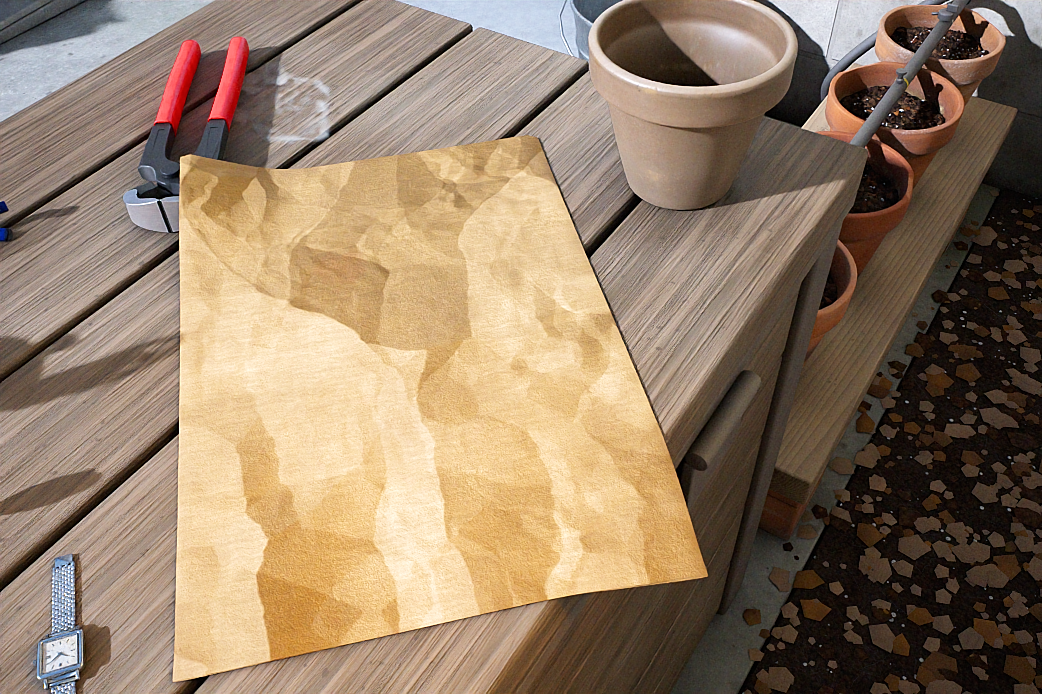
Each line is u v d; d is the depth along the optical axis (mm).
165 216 571
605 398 480
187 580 415
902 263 1106
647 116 511
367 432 469
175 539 432
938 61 1146
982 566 1021
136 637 400
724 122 507
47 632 402
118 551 428
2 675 390
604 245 562
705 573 427
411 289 537
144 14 1907
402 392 487
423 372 495
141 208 566
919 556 1032
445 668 387
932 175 1217
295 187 603
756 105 507
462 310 526
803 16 1479
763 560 1035
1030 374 1206
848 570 1024
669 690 899
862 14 1425
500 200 591
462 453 459
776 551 1042
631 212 583
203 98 685
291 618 402
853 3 1422
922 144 1060
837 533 1056
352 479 450
